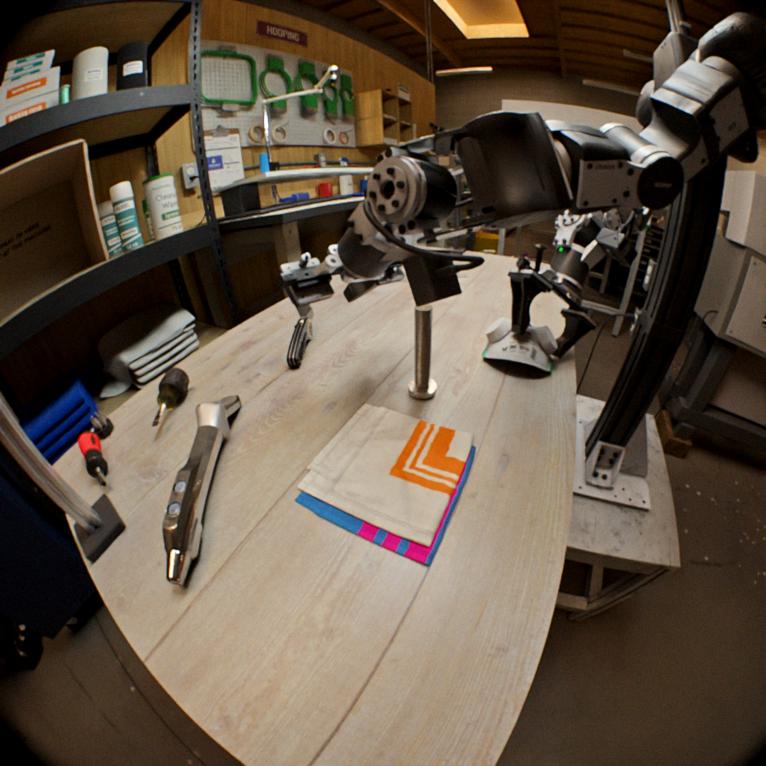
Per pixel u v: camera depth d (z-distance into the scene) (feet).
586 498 1.570
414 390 1.160
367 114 5.019
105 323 2.706
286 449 0.973
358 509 0.770
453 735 0.318
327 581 0.623
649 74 8.070
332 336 1.610
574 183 0.603
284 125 3.854
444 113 19.045
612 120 3.614
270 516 0.766
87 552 0.526
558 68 12.318
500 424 1.037
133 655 1.484
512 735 1.224
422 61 15.027
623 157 0.474
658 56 0.426
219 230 2.676
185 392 1.199
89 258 2.147
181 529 0.609
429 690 0.410
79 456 0.879
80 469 0.822
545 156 0.560
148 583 0.542
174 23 1.015
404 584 0.618
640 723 0.892
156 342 2.531
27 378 1.797
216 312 4.047
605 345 6.083
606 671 1.495
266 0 4.900
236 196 2.459
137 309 3.088
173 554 0.559
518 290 1.187
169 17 0.891
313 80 3.664
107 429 0.986
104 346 2.457
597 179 0.541
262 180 2.452
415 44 12.015
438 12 7.916
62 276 1.896
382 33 10.491
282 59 2.930
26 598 0.839
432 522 0.721
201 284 3.702
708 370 2.666
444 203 0.687
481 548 0.681
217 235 2.562
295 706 0.368
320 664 0.456
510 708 0.352
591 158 0.493
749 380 2.419
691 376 3.279
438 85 17.492
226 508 0.777
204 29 1.684
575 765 0.786
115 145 1.834
